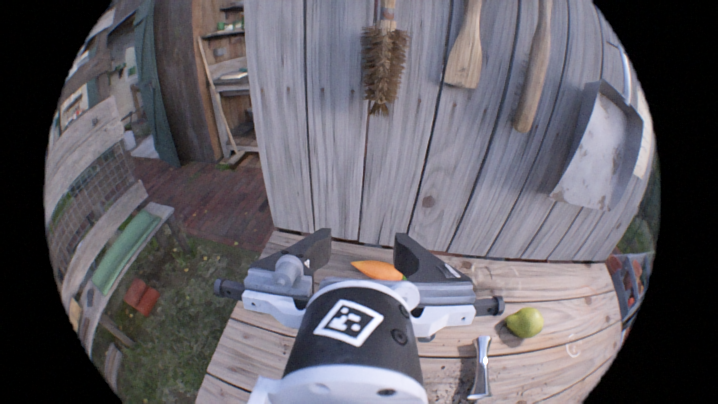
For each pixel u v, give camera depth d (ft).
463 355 1.179
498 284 1.587
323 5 0.950
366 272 1.585
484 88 1.066
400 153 1.390
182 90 6.264
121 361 2.195
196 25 5.039
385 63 0.957
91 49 4.653
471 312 0.377
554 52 0.825
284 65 1.170
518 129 1.018
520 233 1.590
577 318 1.209
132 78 9.879
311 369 0.203
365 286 0.344
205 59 5.745
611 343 0.806
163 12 4.498
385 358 0.217
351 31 1.020
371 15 0.956
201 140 7.377
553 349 1.069
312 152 1.483
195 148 7.633
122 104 9.734
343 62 1.124
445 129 1.248
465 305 0.399
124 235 3.145
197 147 7.590
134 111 10.956
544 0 0.580
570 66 0.831
